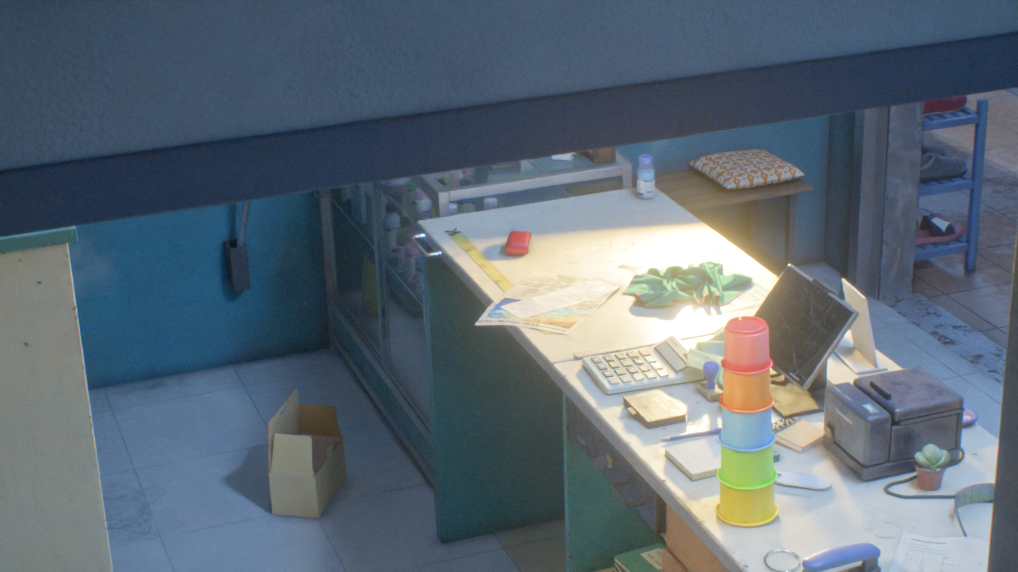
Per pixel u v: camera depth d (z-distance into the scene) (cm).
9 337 218.6
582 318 373.1
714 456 314.1
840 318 323.6
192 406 542.3
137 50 103.6
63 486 228.3
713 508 300.5
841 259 620.1
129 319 551.0
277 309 566.9
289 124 108.5
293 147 108.6
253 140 107.6
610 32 113.6
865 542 289.2
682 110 116.9
